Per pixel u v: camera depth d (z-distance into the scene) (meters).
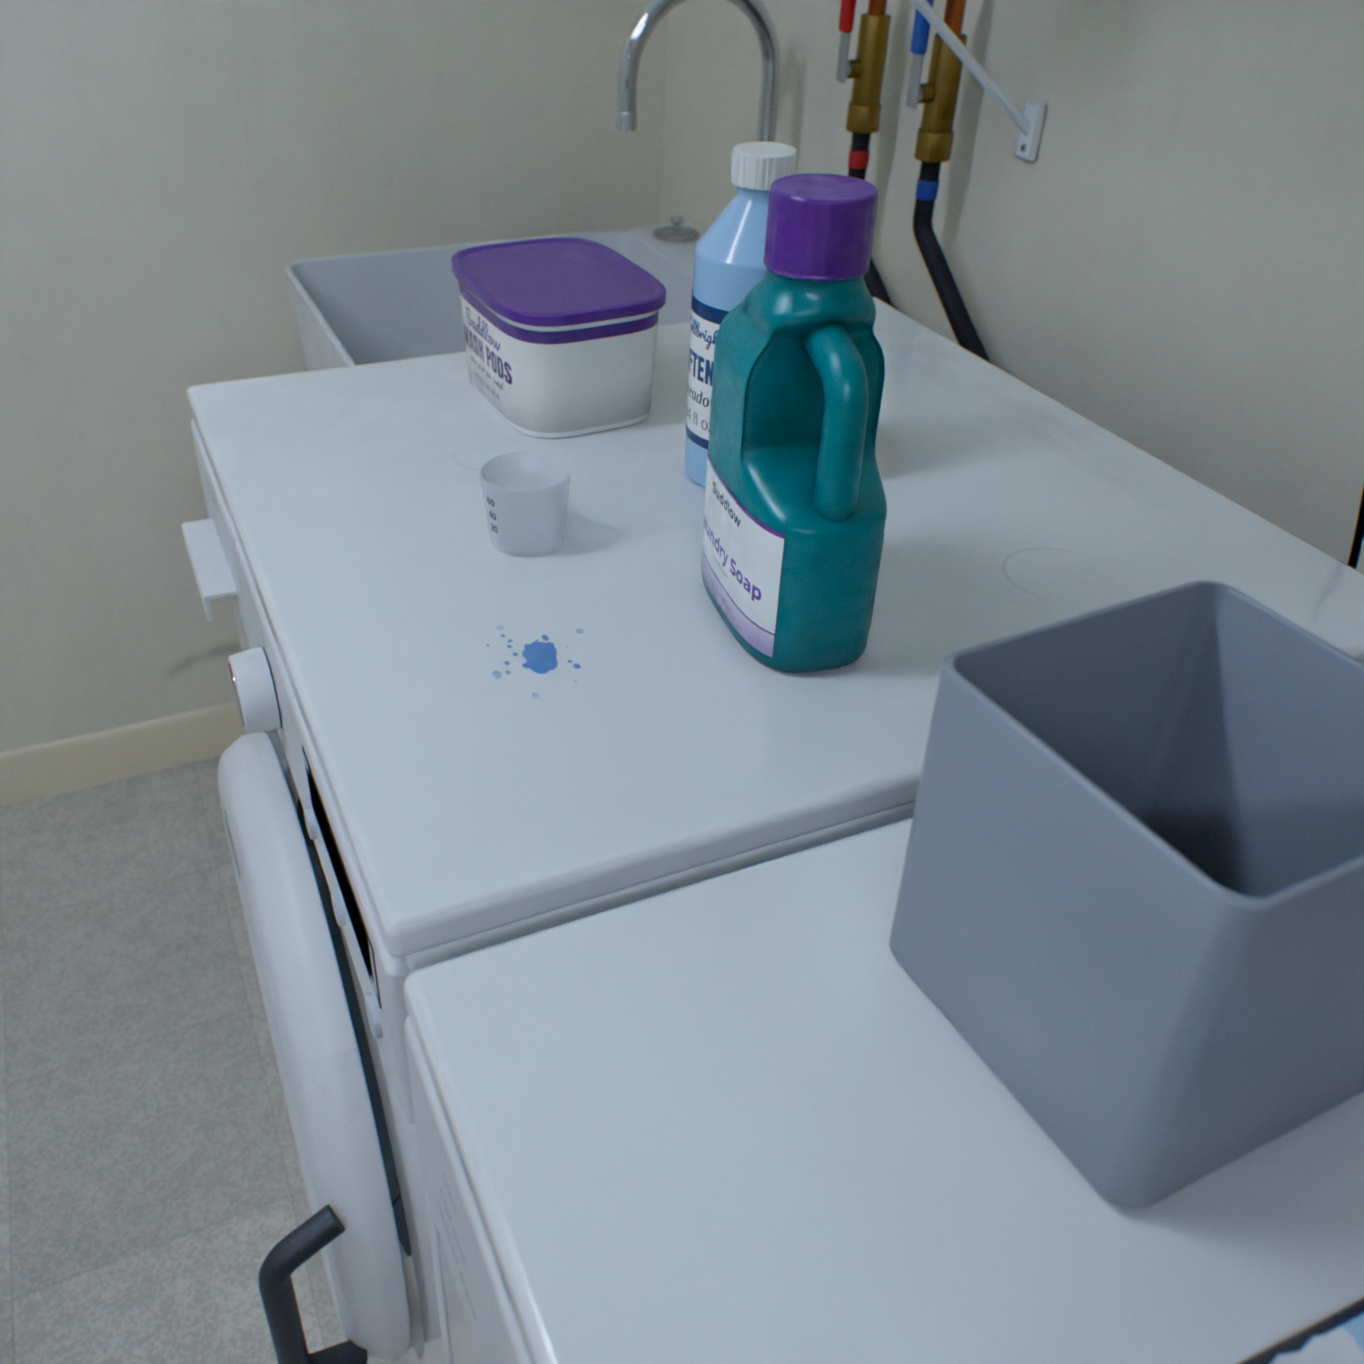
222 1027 1.732
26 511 1.854
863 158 1.410
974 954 0.508
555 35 1.807
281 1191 1.537
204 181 1.718
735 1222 0.465
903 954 0.558
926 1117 0.504
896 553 0.877
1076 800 0.431
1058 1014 0.469
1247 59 1.001
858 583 0.721
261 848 0.902
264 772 0.959
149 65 1.622
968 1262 0.456
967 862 0.497
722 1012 0.543
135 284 1.751
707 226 1.882
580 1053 0.524
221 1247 1.479
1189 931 0.399
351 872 0.649
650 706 0.722
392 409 1.054
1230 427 1.087
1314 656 0.505
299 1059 0.843
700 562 0.860
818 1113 0.504
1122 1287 0.451
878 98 1.376
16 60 1.562
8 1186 1.536
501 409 1.036
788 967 0.565
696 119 1.844
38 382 1.767
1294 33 0.961
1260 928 0.387
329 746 0.685
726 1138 0.493
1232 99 1.020
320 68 1.704
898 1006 0.549
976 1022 0.519
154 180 1.693
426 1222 0.722
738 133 1.741
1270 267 1.020
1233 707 0.547
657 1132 0.494
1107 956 0.437
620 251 1.873
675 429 1.038
